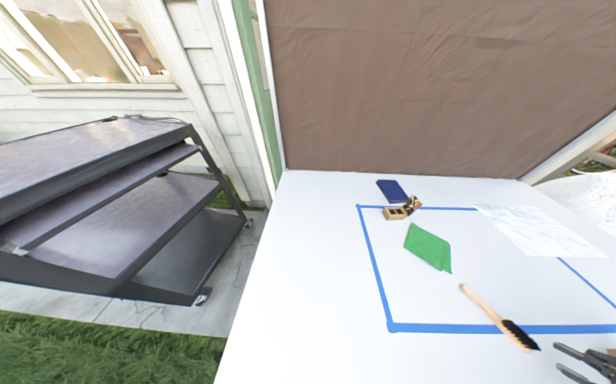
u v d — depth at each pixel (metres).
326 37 0.502
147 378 0.647
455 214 0.692
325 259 0.515
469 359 0.336
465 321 0.390
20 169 0.359
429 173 0.934
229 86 0.741
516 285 0.460
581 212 0.922
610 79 0.533
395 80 0.583
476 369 0.324
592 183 0.922
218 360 0.750
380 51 0.524
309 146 0.828
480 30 0.470
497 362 0.332
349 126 0.734
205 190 0.843
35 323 0.816
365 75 0.575
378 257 0.524
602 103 0.595
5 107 1.444
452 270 0.494
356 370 0.323
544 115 0.644
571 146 0.727
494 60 0.519
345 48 0.519
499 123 0.687
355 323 0.385
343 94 0.630
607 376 0.267
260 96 0.921
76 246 0.564
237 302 0.941
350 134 0.761
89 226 0.636
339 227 0.619
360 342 0.358
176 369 0.679
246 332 0.366
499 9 0.435
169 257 0.971
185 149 0.642
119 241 0.588
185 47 0.652
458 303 0.422
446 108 0.652
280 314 0.396
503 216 0.688
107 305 0.900
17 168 0.362
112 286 0.468
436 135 0.743
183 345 0.786
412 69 0.558
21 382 0.635
